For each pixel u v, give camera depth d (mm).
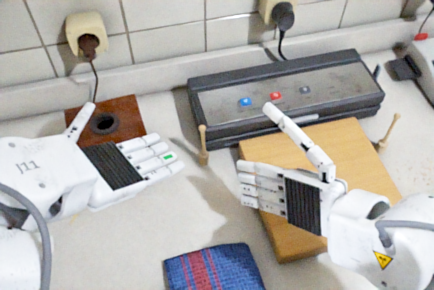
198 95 809
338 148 781
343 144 787
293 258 676
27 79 822
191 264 673
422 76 912
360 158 769
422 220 436
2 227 368
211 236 719
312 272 684
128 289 666
